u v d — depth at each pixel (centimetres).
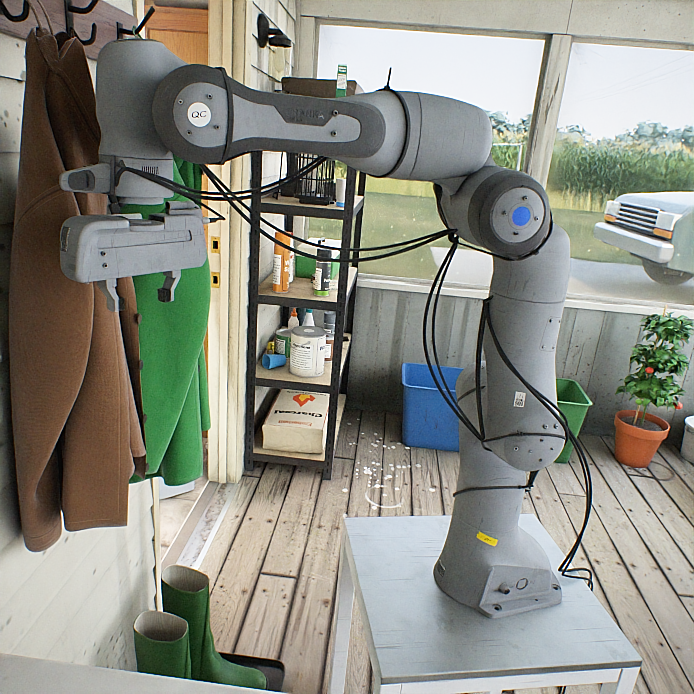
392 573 104.1
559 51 279.2
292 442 271.1
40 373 83.7
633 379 304.6
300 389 257.7
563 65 281.0
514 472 94.6
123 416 90.7
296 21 284.0
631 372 325.3
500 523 94.1
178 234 79.3
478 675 86.1
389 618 94.0
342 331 246.9
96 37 102.1
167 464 129.7
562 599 101.3
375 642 89.2
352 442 308.1
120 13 109.6
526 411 82.2
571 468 300.3
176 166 114.7
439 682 85.6
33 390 84.5
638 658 90.3
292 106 63.9
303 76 293.0
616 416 308.1
